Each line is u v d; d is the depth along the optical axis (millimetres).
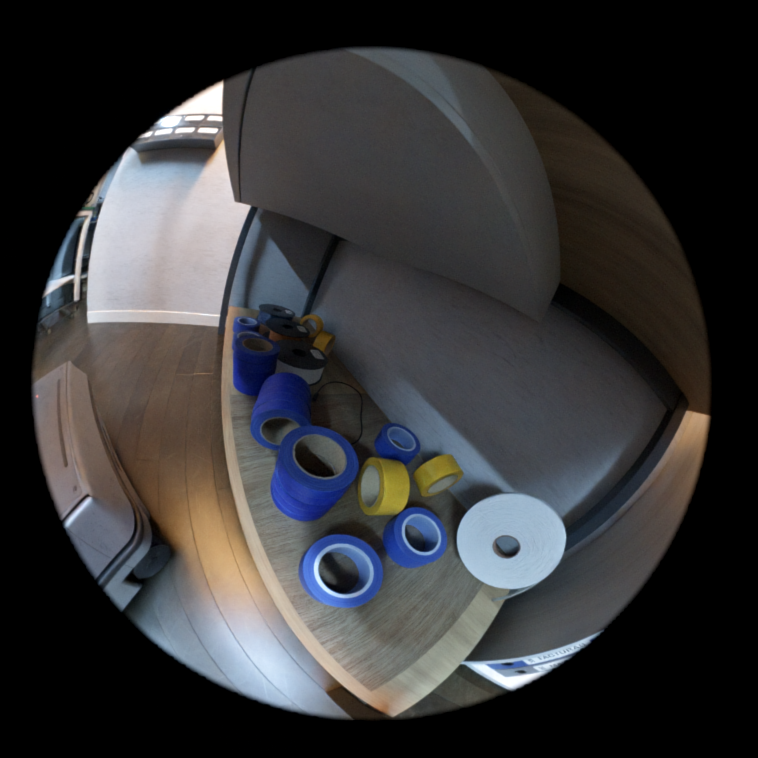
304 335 778
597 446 235
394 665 77
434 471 391
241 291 932
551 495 302
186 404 482
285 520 263
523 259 140
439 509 408
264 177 149
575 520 233
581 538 171
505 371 422
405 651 105
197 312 831
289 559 209
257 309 1058
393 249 422
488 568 240
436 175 88
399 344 680
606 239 74
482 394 468
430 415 585
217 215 575
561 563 207
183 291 708
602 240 82
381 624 152
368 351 800
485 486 439
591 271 148
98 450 92
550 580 185
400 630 144
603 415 232
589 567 110
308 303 1114
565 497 273
